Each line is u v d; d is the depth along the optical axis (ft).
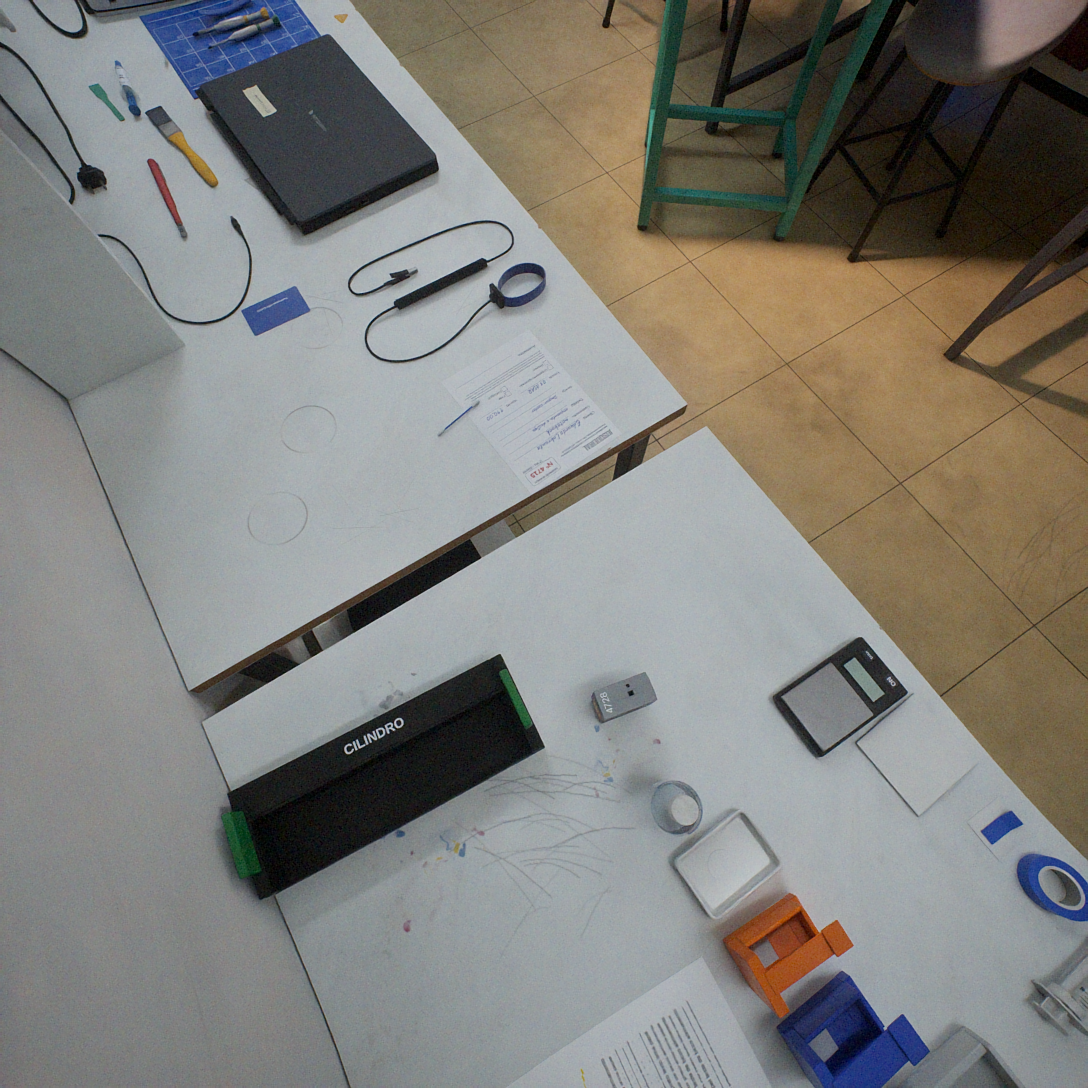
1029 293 5.500
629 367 2.801
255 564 2.480
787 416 5.652
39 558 1.883
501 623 2.378
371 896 2.054
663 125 5.433
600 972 1.969
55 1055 1.176
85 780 1.532
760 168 6.781
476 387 2.771
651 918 2.021
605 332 2.872
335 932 2.018
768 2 7.779
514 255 3.044
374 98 3.344
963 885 2.045
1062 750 4.596
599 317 2.903
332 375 2.803
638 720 2.243
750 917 2.018
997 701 4.724
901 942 1.989
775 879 2.057
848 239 6.400
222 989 1.584
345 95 3.356
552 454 2.643
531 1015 1.931
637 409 2.721
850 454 5.502
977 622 4.945
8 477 1.980
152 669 2.155
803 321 6.032
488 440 2.672
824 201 6.595
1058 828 4.416
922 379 5.775
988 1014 1.934
